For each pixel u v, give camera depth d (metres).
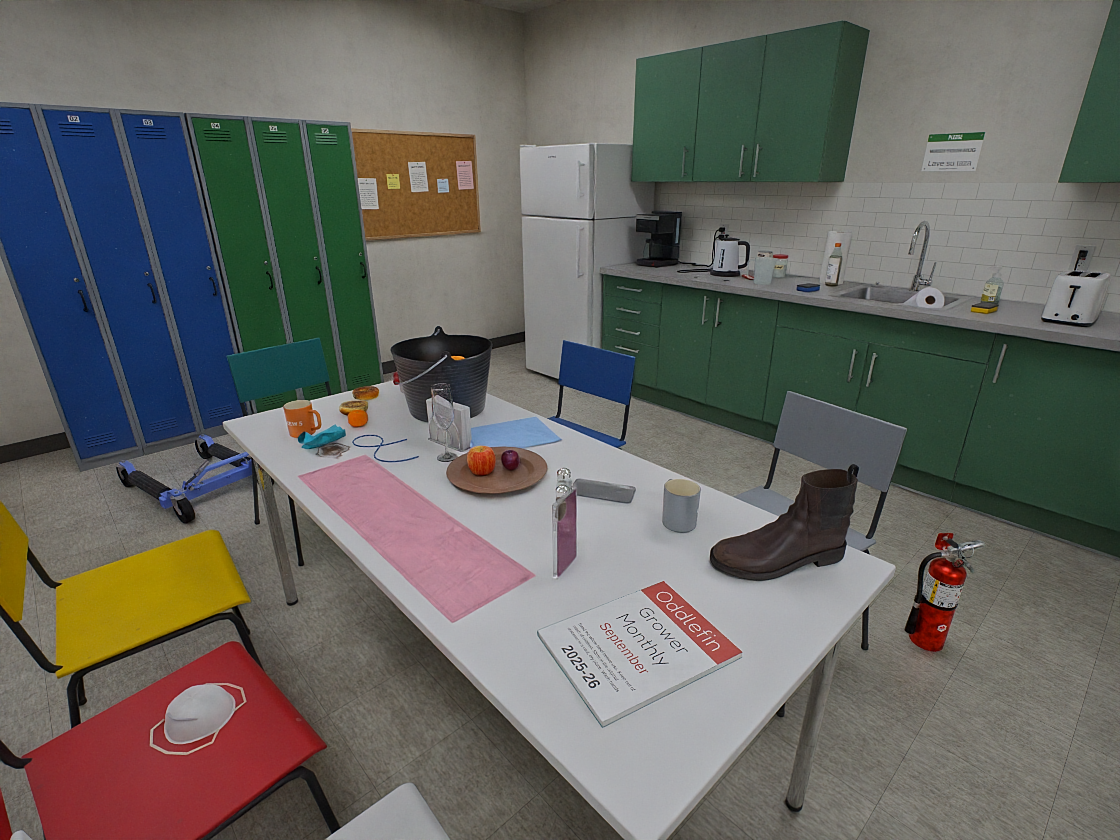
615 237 4.027
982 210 2.840
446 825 1.431
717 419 3.706
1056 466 2.424
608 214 3.918
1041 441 2.439
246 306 3.490
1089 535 2.457
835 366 2.994
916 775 1.546
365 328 4.041
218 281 3.353
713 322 3.467
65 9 2.946
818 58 2.896
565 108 4.613
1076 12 2.434
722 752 0.804
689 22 3.677
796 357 3.137
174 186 3.089
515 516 1.366
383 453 1.682
